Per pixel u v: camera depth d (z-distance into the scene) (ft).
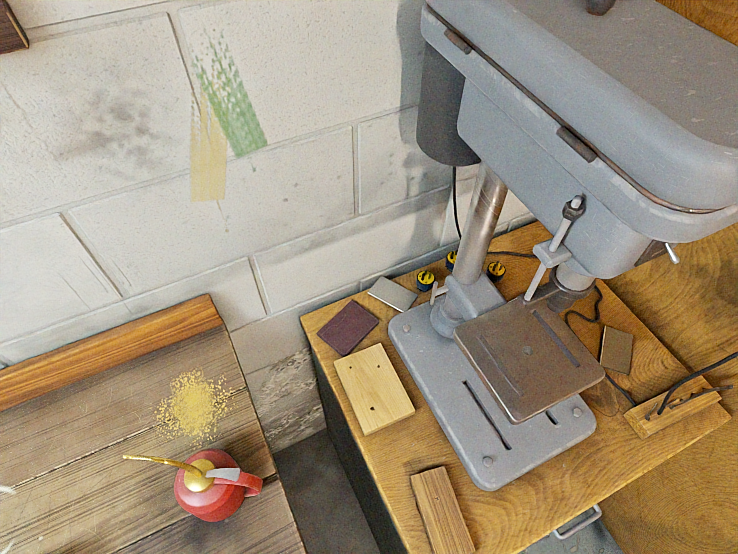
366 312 3.223
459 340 2.401
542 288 1.820
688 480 3.504
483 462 2.564
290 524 2.252
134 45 1.603
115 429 2.511
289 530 2.237
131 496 2.319
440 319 3.026
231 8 1.653
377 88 2.189
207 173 2.108
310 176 2.410
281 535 2.224
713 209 1.120
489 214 2.181
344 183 2.560
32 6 1.403
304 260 2.905
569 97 1.233
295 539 2.215
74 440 2.475
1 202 1.797
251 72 1.859
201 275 2.589
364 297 3.329
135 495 2.322
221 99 1.879
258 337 3.322
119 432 2.502
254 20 1.718
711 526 3.459
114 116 1.748
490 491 2.588
